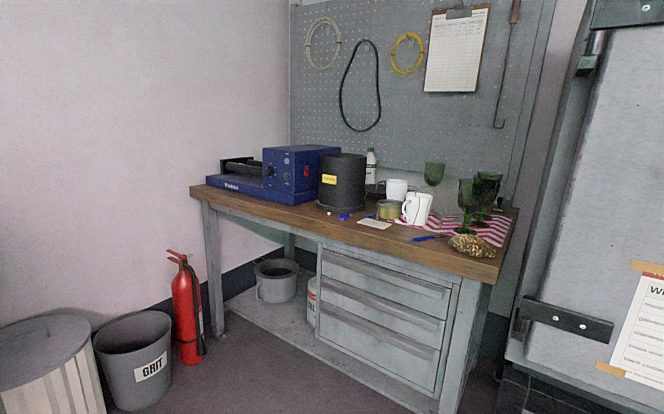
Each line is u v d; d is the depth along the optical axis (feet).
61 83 3.414
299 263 7.231
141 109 4.131
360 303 3.566
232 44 5.069
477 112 4.283
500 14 3.906
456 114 4.437
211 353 5.079
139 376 3.896
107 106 3.808
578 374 1.904
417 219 3.350
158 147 4.409
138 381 3.913
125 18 3.786
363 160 3.728
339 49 5.515
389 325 3.406
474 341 4.820
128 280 4.422
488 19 3.907
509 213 4.039
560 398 2.103
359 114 5.282
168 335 4.167
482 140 4.322
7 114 3.120
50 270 3.655
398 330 3.354
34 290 3.568
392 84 4.857
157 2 4.042
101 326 4.242
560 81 3.922
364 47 4.987
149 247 4.581
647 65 1.467
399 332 3.352
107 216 4.042
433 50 4.330
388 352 3.492
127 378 3.845
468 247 2.680
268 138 6.134
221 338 5.407
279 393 4.406
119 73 3.845
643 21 1.418
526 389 2.177
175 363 4.847
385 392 3.812
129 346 4.468
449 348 3.014
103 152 3.867
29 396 2.820
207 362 4.894
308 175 4.044
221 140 5.249
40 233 3.513
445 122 4.542
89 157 3.757
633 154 1.559
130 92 3.985
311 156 4.019
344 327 3.784
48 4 3.210
